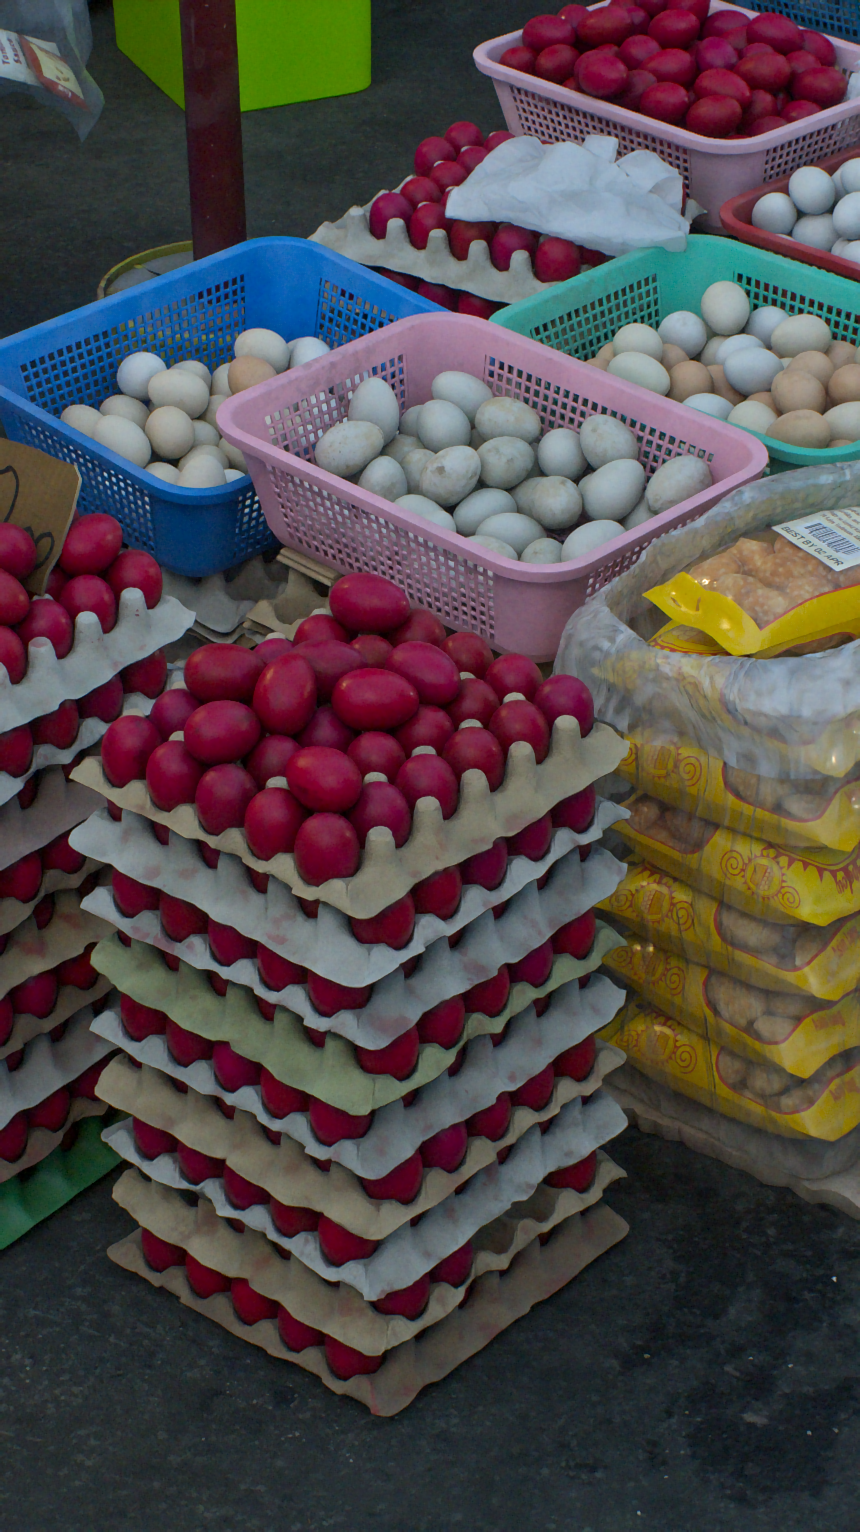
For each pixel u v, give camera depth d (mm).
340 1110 2456
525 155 3394
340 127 4798
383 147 4731
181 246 3981
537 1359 2636
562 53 3646
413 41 5083
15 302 4318
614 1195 2802
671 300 3327
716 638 2619
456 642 2558
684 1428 2568
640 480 2939
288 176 4650
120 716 2666
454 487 2956
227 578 3159
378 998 2423
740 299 3230
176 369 3208
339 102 4879
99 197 4601
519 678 2525
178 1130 2591
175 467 3232
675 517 2806
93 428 3197
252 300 3364
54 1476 2538
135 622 2660
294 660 2456
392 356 3076
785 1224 2766
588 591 2846
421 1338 2617
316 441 3029
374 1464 2542
